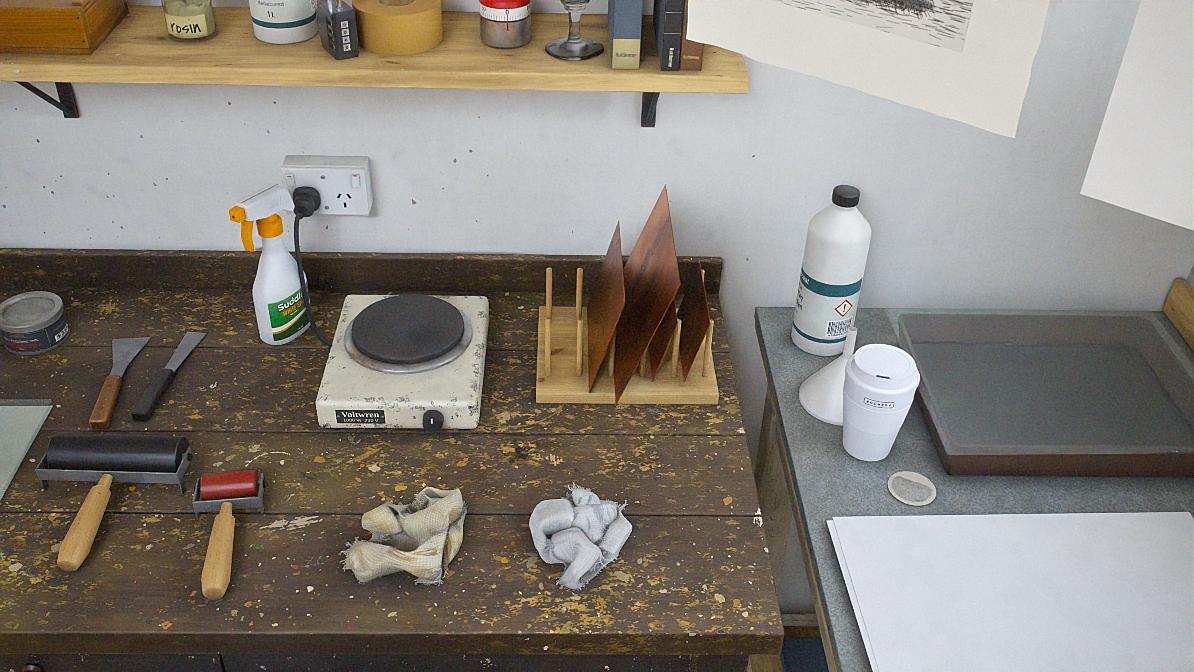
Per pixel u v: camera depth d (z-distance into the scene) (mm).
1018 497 1396
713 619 1189
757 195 1636
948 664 1175
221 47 1341
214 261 1639
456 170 1603
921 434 1488
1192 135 629
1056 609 1239
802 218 1660
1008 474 1419
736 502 1333
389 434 1415
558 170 1606
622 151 1591
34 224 1640
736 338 1787
